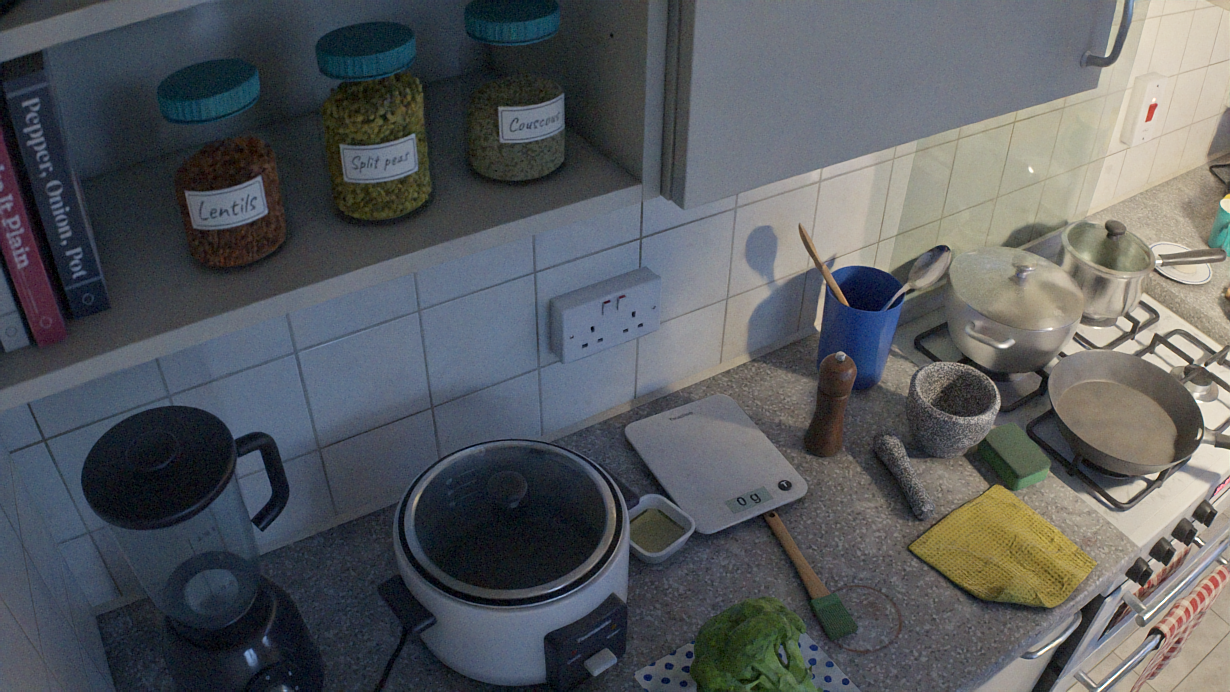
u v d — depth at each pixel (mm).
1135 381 1443
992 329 1422
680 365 1440
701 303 1392
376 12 894
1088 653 1434
